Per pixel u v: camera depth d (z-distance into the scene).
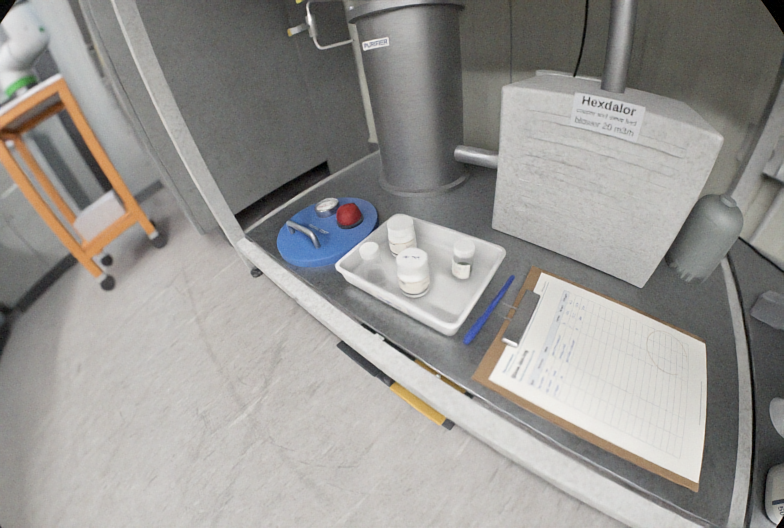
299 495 0.333
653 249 0.291
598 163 0.288
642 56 0.360
